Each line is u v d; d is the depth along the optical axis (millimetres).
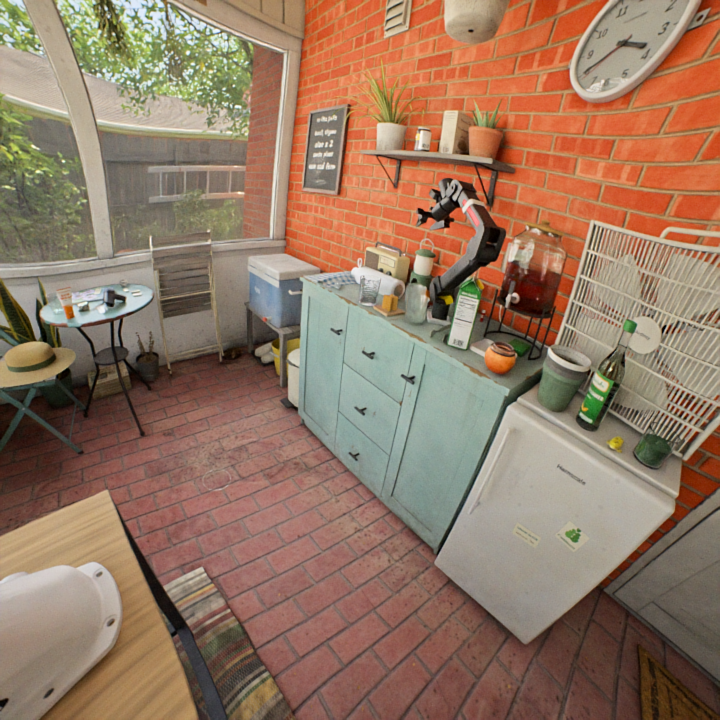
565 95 892
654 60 709
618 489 640
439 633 1003
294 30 1745
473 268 1035
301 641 938
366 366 1360
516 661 919
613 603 1100
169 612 744
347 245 1984
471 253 970
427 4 1153
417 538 1387
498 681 868
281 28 1699
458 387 1041
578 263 1038
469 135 1082
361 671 874
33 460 1358
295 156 2188
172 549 1152
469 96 1149
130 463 1488
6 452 1375
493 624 1031
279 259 2234
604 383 717
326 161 1918
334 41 1610
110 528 471
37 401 1723
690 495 869
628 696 876
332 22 1586
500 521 939
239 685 795
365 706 794
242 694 779
